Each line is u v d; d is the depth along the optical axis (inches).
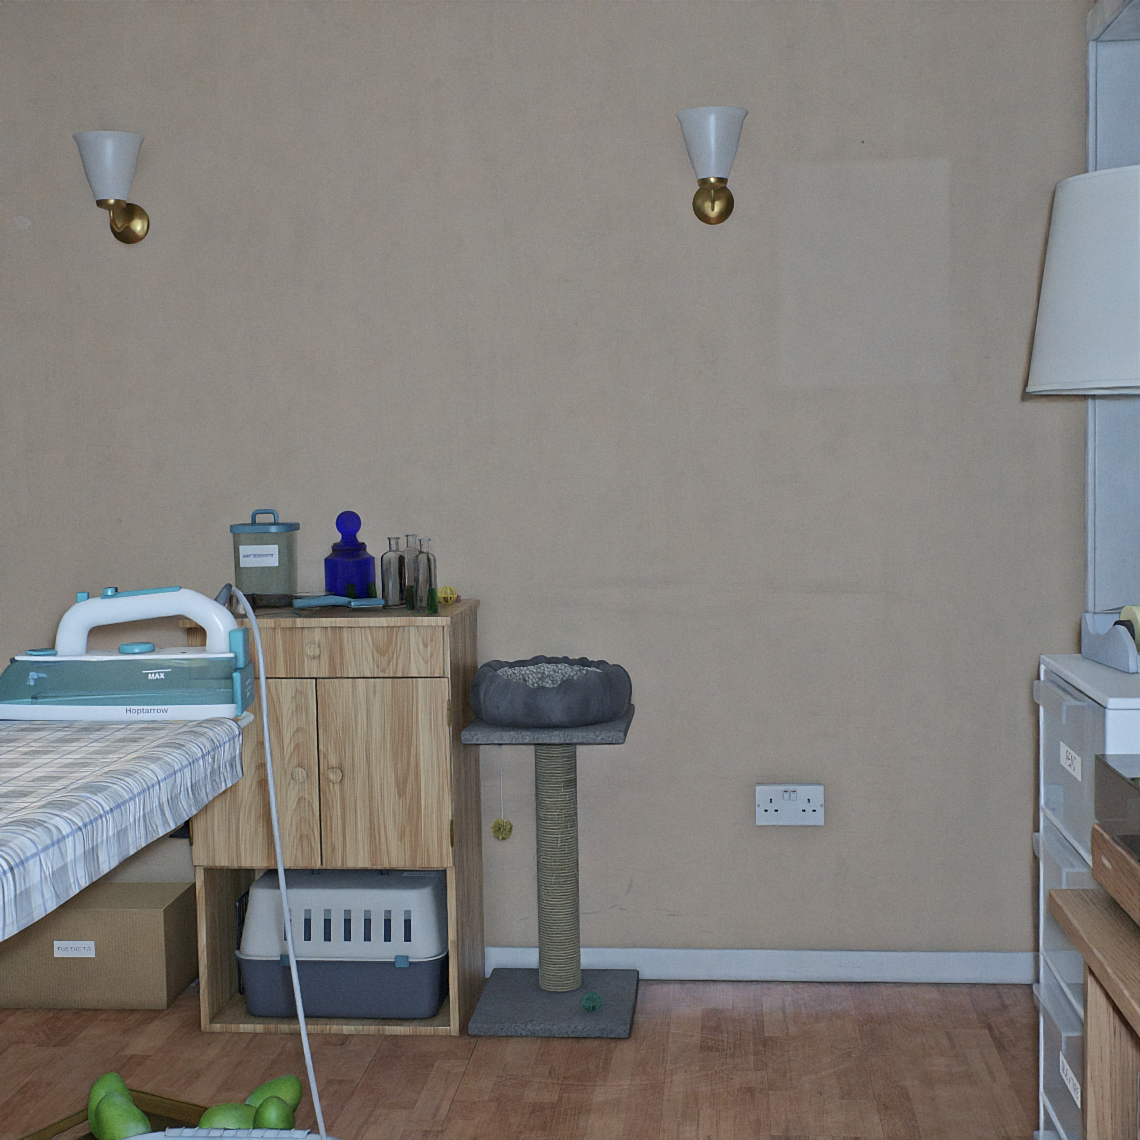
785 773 140.68
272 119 140.84
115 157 136.08
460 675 132.61
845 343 137.57
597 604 141.18
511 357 140.35
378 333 141.30
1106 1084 62.21
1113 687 67.30
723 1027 130.50
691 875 142.11
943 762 139.32
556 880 135.82
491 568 141.84
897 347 137.19
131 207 142.05
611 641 141.30
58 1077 122.63
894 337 137.15
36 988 138.12
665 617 140.70
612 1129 111.24
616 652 141.33
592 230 138.91
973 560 137.86
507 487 141.20
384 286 140.96
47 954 137.82
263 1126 104.64
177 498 144.07
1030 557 137.39
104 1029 132.83
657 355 139.15
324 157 140.65
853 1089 117.36
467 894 134.72
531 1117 113.52
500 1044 127.70
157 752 57.40
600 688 128.90
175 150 141.84
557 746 135.05
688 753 141.36
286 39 140.23
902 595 138.63
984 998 136.14
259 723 128.73
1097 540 134.96
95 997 137.77
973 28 134.74
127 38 141.54
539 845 136.70
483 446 141.14
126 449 144.19
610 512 140.50
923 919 140.45
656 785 141.83
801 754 140.43
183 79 141.33
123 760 56.66
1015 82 134.73
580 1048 126.50
